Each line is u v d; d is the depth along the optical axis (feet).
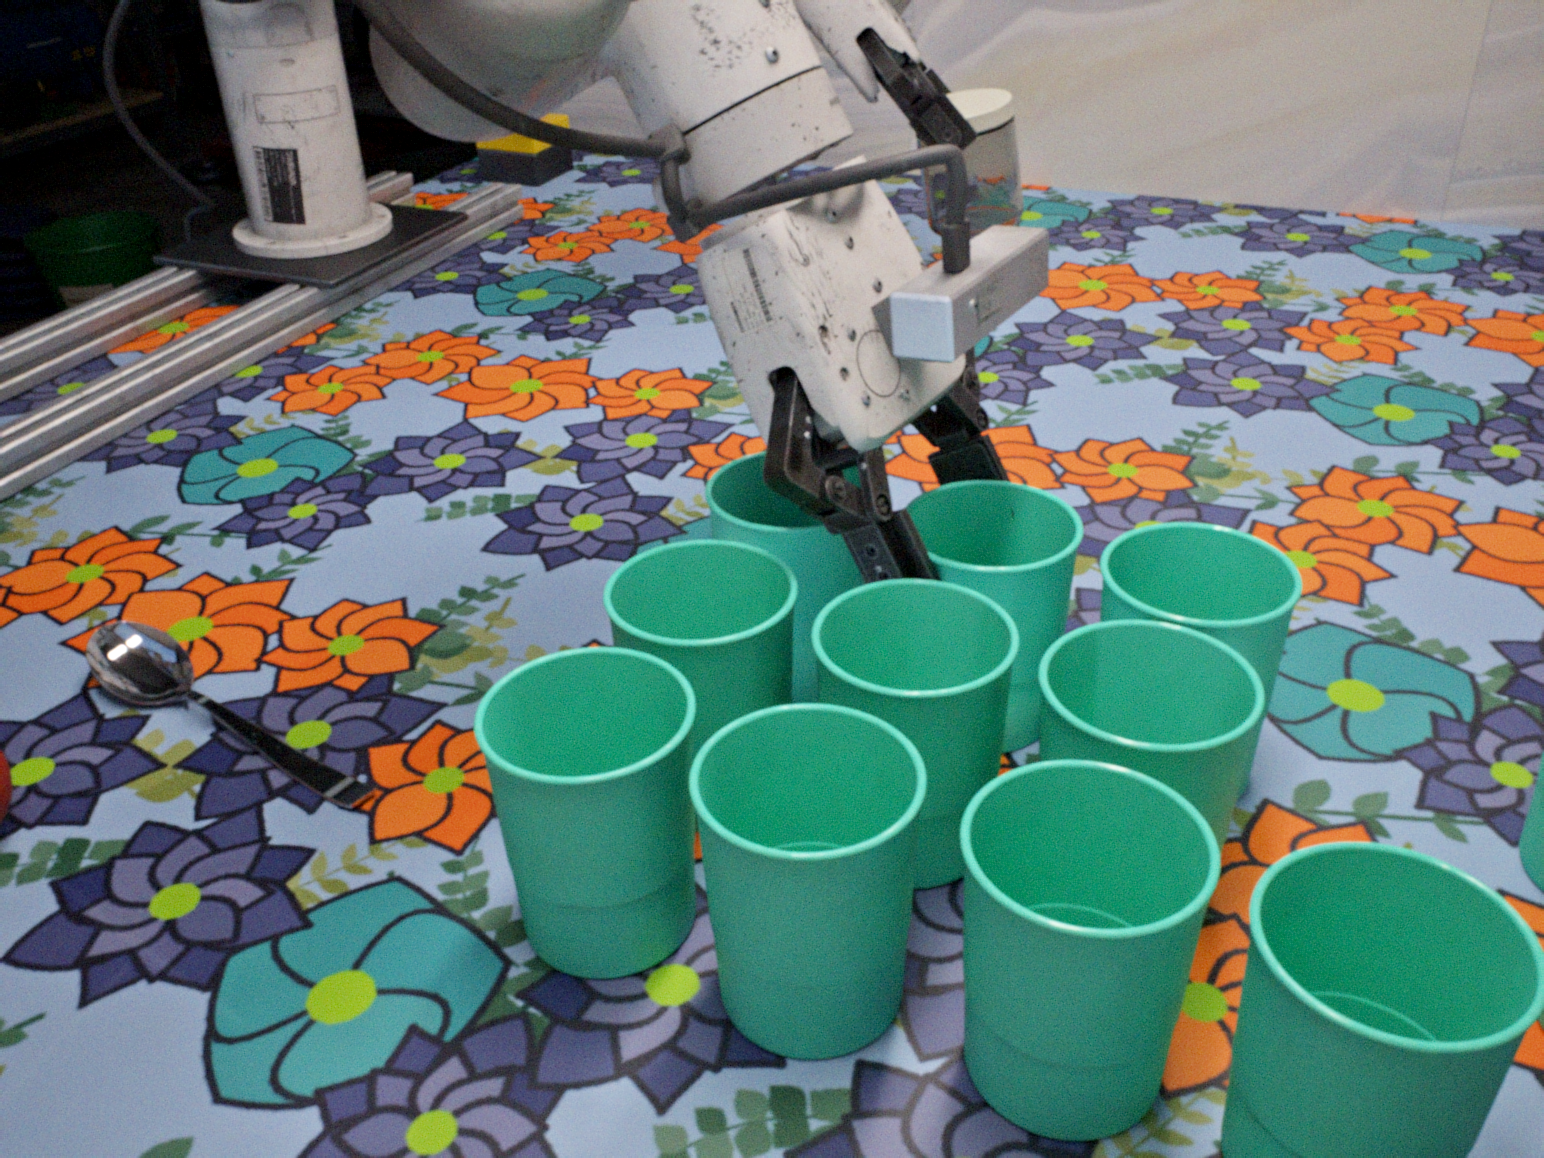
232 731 2.035
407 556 2.488
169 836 1.874
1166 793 1.407
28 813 1.923
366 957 1.678
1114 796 1.453
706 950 1.671
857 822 1.604
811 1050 1.516
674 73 1.684
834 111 1.743
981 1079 1.465
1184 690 1.683
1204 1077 1.495
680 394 3.048
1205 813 1.535
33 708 2.132
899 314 1.634
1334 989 1.424
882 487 1.784
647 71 1.700
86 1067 1.552
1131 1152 1.420
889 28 3.048
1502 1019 1.266
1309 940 1.390
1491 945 1.281
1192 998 1.586
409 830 1.869
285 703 2.123
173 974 1.665
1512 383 2.963
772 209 1.712
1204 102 3.976
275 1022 1.598
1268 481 2.626
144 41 14.717
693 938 1.688
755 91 1.681
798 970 1.441
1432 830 1.808
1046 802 1.470
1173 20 3.901
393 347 3.332
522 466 2.776
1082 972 1.282
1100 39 4.005
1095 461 2.718
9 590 2.431
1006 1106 1.442
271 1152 1.452
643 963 1.635
